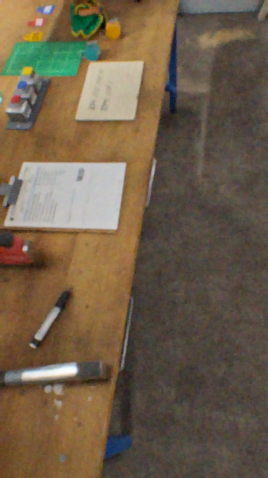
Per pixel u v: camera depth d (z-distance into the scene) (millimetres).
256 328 1595
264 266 1727
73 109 1089
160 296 1714
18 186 960
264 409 1444
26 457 662
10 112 1051
